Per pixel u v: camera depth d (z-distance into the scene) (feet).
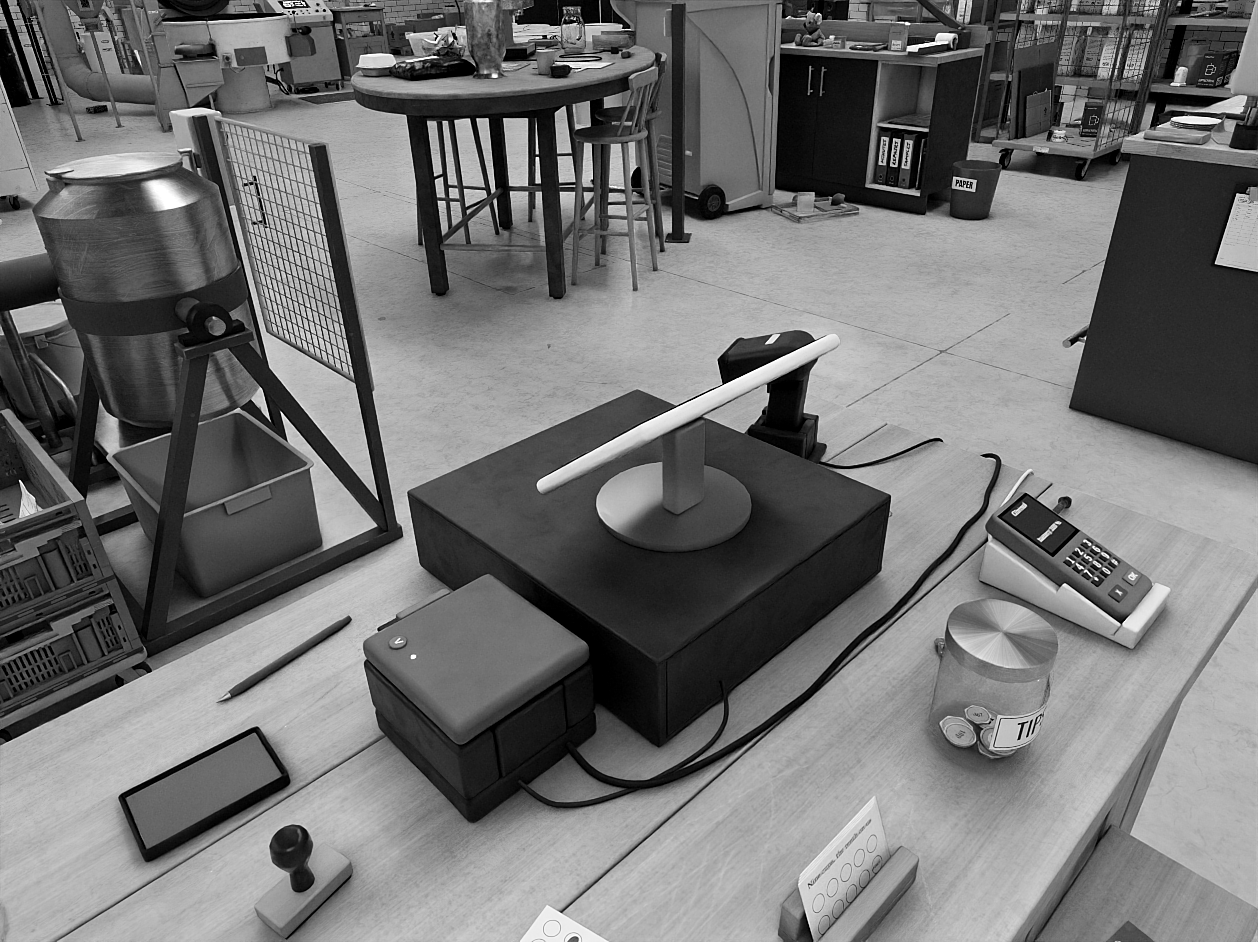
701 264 15.546
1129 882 2.924
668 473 2.673
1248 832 5.480
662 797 2.256
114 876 2.101
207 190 6.911
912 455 3.720
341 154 25.062
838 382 11.234
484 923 1.975
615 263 15.723
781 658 2.683
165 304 6.750
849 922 1.866
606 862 2.099
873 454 3.735
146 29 33.517
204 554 7.572
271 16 33.303
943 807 2.208
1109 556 2.845
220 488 9.058
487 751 2.127
